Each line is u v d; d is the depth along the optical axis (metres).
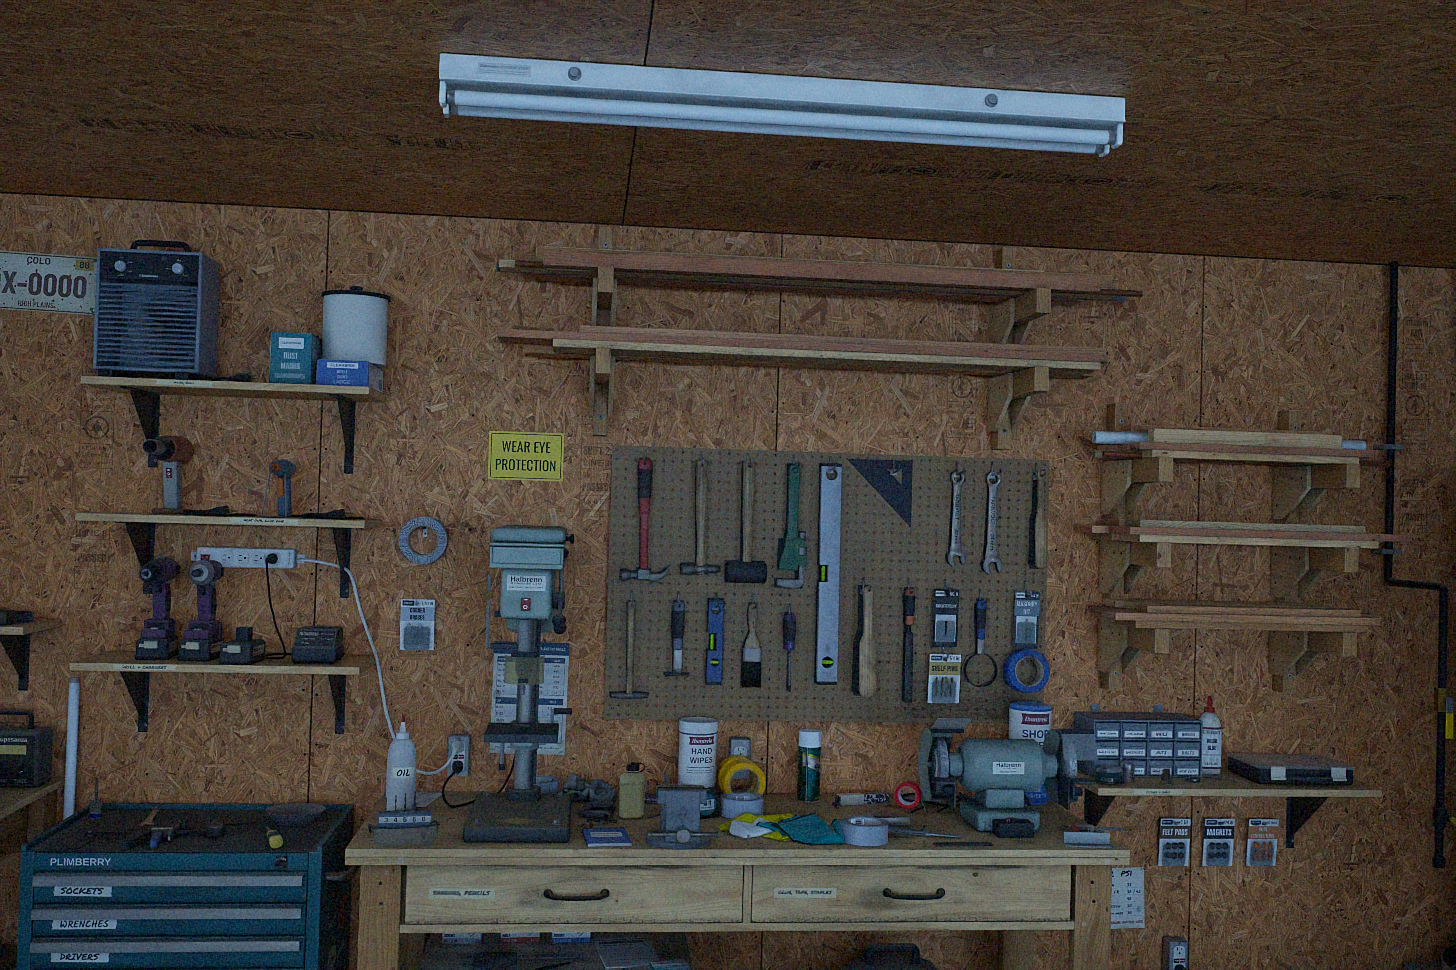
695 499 3.690
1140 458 3.608
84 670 3.264
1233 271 3.899
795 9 2.081
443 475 3.642
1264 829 3.852
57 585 3.527
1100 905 3.217
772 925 3.129
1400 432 3.948
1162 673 3.856
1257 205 3.272
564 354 3.510
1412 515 3.948
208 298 3.418
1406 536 3.563
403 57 2.360
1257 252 3.836
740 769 3.551
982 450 3.808
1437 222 3.397
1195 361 3.882
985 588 3.777
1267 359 3.906
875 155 2.916
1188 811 3.858
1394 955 3.920
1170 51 2.220
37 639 3.519
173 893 3.091
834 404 3.763
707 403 3.724
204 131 2.882
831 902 3.144
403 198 3.467
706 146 2.884
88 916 3.045
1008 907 3.191
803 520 3.723
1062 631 3.825
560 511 3.675
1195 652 3.871
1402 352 3.953
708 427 3.723
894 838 3.241
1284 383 3.911
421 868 3.042
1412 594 3.944
